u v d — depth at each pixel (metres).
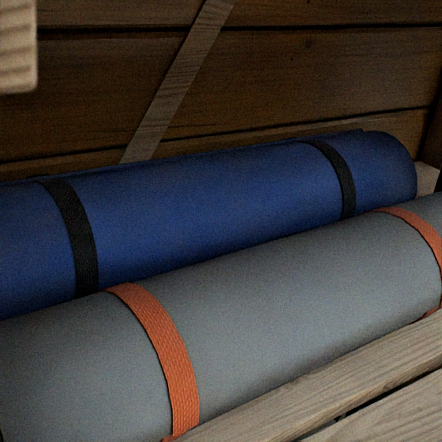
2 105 0.575
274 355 0.428
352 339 0.479
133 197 0.535
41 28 0.566
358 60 0.826
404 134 0.971
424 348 0.581
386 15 0.816
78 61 0.597
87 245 0.498
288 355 0.435
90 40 0.594
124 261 0.520
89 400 0.350
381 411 0.502
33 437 0.328
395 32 0.842
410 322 0.566
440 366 1.289
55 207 0.500
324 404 0.500
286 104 0.788
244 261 0.468
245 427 0.468
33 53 0.095
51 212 0.495
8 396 0.331
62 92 0.603
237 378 0.409
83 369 0.356
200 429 0.461
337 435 0.473
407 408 0.508
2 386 0.333
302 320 0.445
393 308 0.504
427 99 0.960
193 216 0.558
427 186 0.924
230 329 0.412
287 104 0.789
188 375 0.384
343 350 0.476
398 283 0.508
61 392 0.343
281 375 0.437
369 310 0.486
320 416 0.494
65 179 0.543
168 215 0.544
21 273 0.470
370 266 0.500
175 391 0.379
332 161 0.667
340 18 0.770
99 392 0.354
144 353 0.376
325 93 0.820
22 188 0.512
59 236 0.489
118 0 0.591
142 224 0.529
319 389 0.514
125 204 0.528
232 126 0.753
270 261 0.470
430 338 0.596
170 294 0.416
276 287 0.449
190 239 0.556
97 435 0.350
